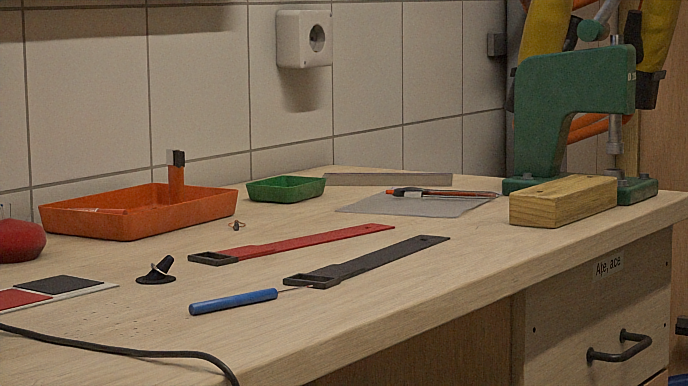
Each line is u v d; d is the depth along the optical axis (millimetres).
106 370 876
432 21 2159
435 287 1115
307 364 940
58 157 1481
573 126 2447
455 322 1337
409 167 2133
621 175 1570
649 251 1573
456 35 2230
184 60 1649
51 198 1477
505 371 1312
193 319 1013
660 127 2813
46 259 1252
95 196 1466
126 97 1566
